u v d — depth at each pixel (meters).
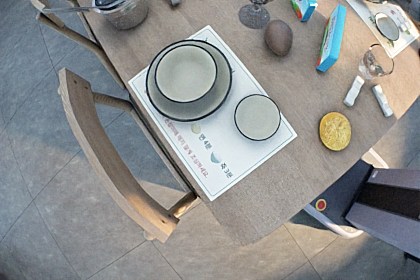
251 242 0.476
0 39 1.238
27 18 1.240
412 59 0.486
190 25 0.487
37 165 1.211
